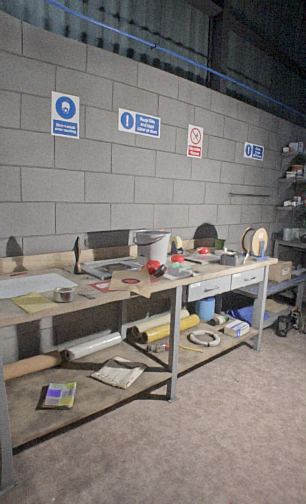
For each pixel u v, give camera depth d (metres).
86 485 1.467
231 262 2.415
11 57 1.771
